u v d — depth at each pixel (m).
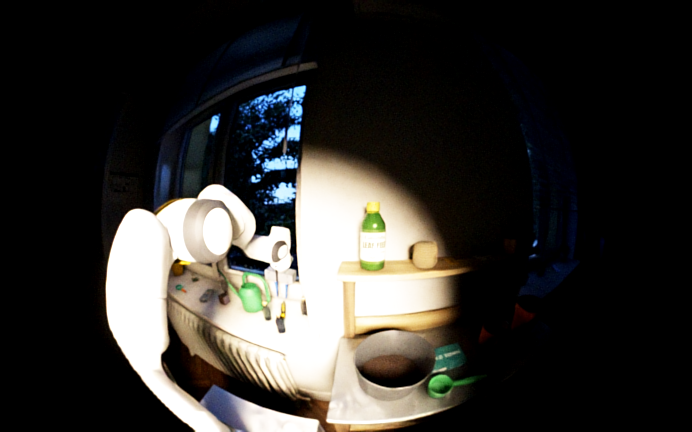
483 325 0.330
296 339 0.497
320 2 0.468
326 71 0.514
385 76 0.499
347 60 0.504
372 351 0.373
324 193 0.538
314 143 0.533
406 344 0.366
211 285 0.775
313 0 0.458
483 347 0.288
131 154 0.412
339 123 0.523
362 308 0.548
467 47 0.430
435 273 0.381
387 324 0.508
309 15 0.428
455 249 0.515
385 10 0.358
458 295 0.520
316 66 0.479
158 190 0.686
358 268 0.448
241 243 0.351
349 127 0.522
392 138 0.514
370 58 0.497
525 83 0.347
